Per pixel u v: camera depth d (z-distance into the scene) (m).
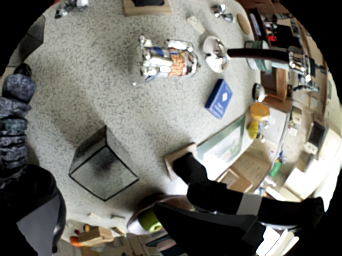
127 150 0.226
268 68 0.255
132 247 1.435
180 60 0.146
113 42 0.133
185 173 0.246
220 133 0.346
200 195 0.182
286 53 0.075
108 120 0.186
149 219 0.260
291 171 1.257
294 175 1.085
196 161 0.260
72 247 0.831
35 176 0.102
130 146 0.226
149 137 0.239
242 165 1.690
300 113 0.770
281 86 0.890
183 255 1.184
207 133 0.321
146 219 0.261
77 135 0.166
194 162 0.256
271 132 1.200
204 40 0.193
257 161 1.613
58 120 0.137
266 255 0.551
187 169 0.247
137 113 0.207
